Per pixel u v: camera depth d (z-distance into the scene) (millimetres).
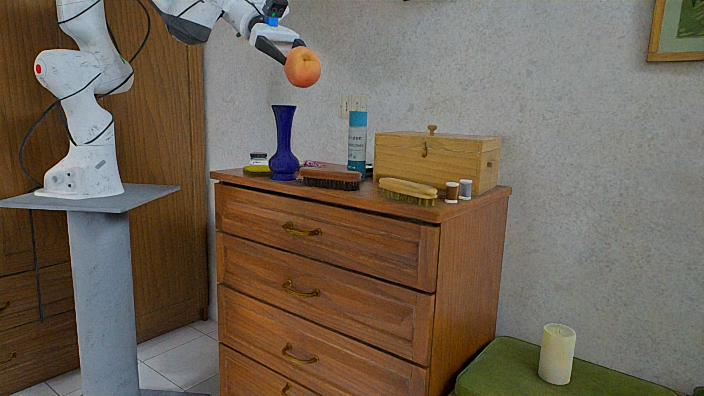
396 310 1047
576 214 1196
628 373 1172
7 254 1550
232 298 1414
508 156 1282
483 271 1208
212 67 2015
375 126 1538
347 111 1589
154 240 1963
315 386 1240
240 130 1958
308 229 1177
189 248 2109
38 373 1721
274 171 1240
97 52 1249
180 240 2063
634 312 1145
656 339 1124
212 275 2228
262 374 1374
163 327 2114
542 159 1228
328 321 1177
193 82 2000
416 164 1192
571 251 1215
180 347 2012
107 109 1739
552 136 1205
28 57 1513
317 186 1165
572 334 1035
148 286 1971
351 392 1172
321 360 1214
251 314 1377
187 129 2017
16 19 1473
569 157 1187
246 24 1036
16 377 1620
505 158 1288
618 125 1111
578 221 1195
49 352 1699
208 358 1934
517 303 1324
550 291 1262
